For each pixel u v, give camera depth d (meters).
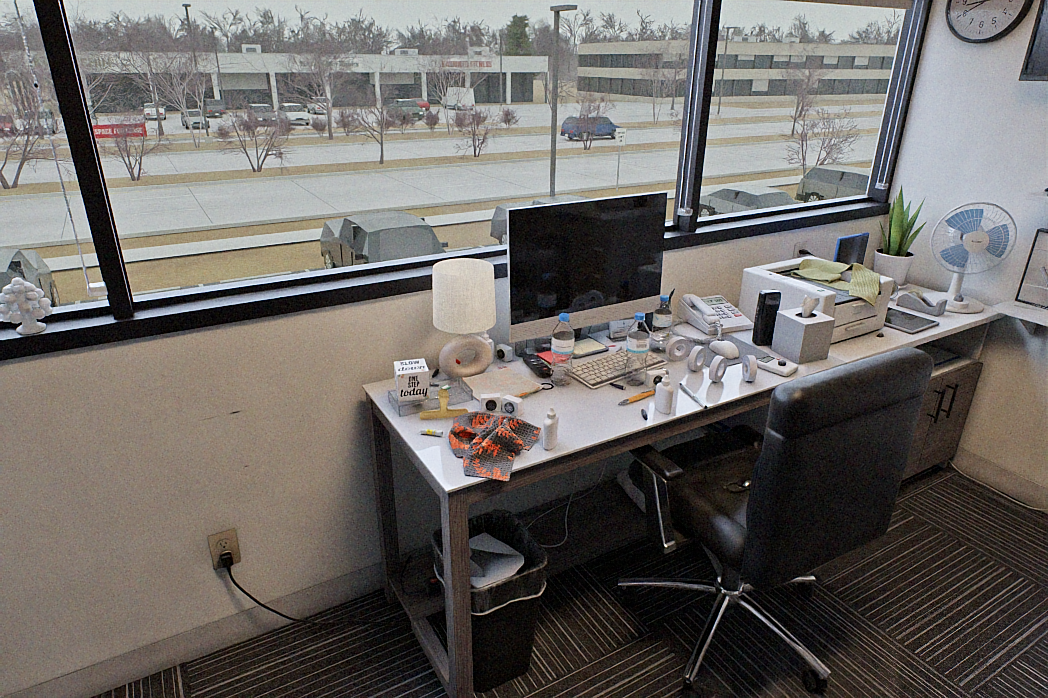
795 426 1.352
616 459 2.515
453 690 1.638
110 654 1.764
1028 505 2.573
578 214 1.847
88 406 1.530
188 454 1.685
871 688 1.815
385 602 2.091
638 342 1.765
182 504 1.722
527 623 1.755
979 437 2.691
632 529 2.247
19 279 1.399
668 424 1.677
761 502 1.453
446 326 1.734
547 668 1.867
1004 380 2.569
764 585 1.515
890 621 2.033
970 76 2.470
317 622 1.985
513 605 1.692
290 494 1.870
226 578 1.859
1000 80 2.390
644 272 2.038
